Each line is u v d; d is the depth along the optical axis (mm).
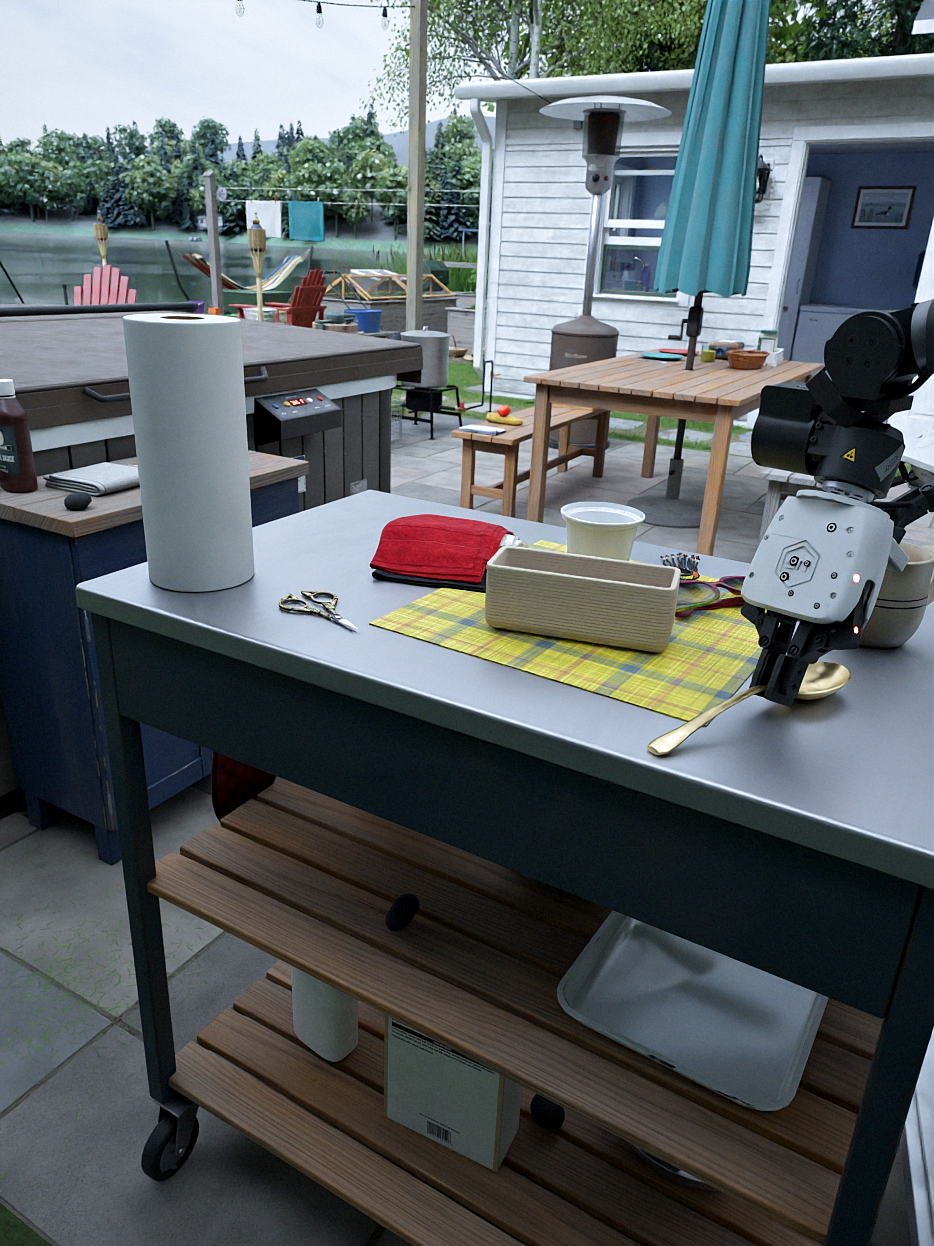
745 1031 960
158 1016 1225
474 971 1027
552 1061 918
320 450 2738
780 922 685
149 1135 1373
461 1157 1181
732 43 3841
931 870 603
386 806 865
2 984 1635
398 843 1240
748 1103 858
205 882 1151
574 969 1006
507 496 4430
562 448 5554
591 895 770
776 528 776
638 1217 1118
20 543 1735
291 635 888
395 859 1208
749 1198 800
